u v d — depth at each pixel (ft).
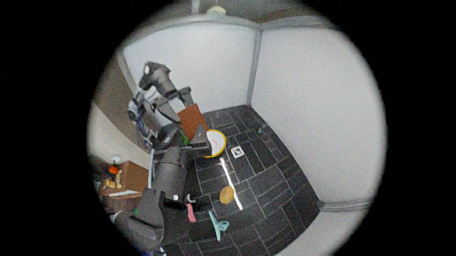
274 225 0.873
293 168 1.559
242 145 1.875
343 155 0.626
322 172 1.017
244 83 2.294
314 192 1.164
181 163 0.378
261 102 2.320
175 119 0.612
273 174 1.485
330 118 0.765
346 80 0.339
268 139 2.027
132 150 1.581
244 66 1.828
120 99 0.881
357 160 0.393
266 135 2.106
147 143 1.199
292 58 0.904
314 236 0.424
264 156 1.730
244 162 1.627
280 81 1.419
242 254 0.538
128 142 1.328
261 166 1.588
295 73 1.027
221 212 1.029
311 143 1.212
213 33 0.890
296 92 1.197
